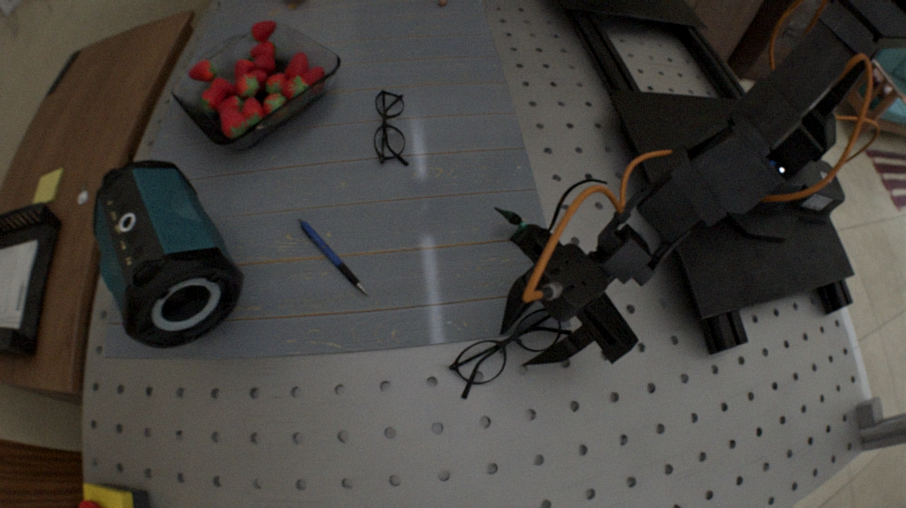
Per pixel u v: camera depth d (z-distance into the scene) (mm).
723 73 673
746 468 371
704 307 422
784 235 474
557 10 774
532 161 559
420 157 542
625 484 365
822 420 398
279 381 389
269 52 584
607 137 597
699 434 393
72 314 402
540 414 399
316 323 422
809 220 504
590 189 249
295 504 330
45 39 570
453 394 403
